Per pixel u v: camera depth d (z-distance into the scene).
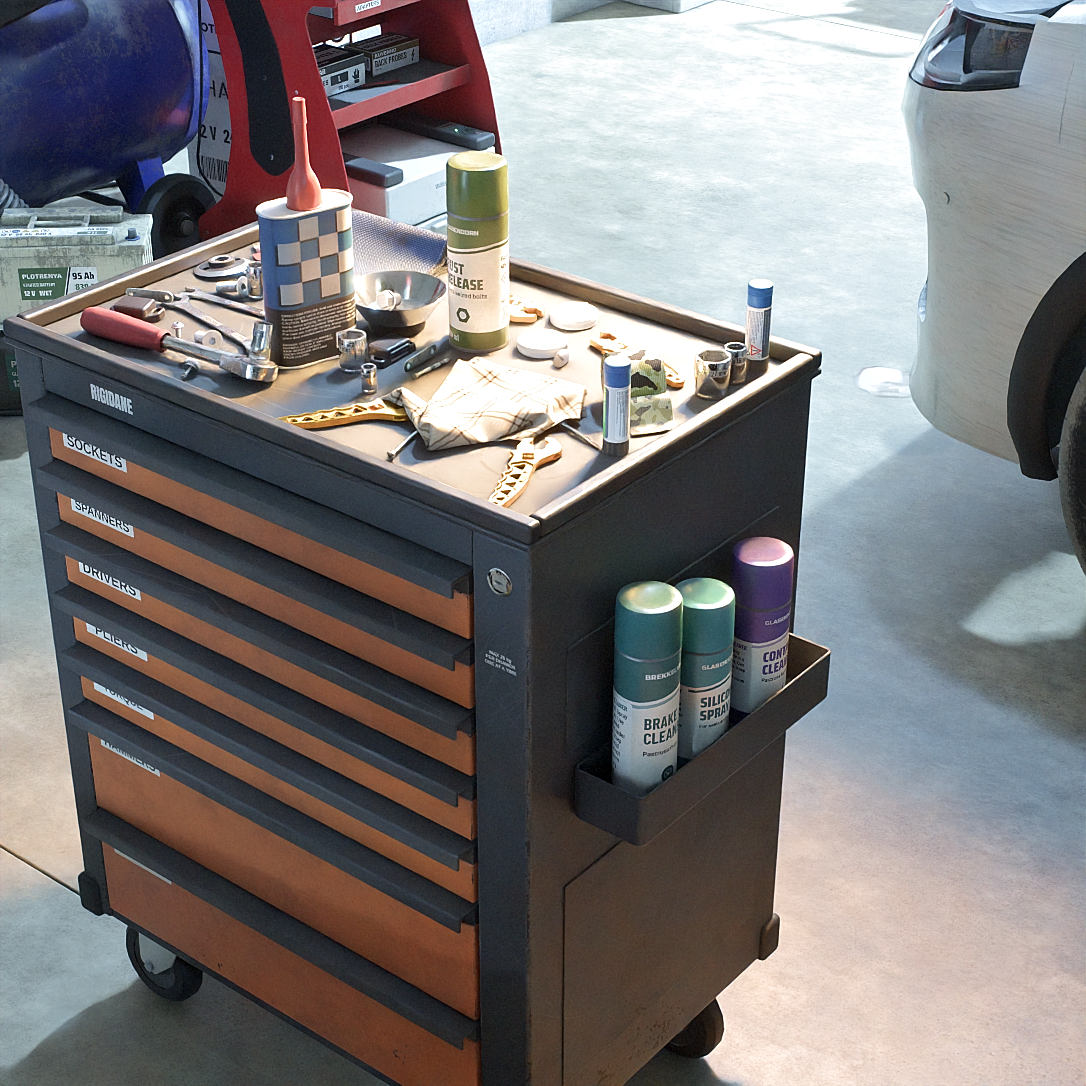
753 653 2.107
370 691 2.010
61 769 3.119
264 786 2.232
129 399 2.121
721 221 5.121
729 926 2.401
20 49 4.368
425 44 4.777
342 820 2.165
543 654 1.900
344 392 2.083
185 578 2.185
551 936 2.079
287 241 2.064
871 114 5.855
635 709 1.959
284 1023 2.642
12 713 3.249
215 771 2.282
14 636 3.445
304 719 2.098
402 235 2.385
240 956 2.401
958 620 3.493
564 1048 2.172
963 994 2.691
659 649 1.925
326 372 2.125
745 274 4.823
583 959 2.143
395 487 1.899
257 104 4.474
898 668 3.364
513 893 2.032
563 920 2.088
